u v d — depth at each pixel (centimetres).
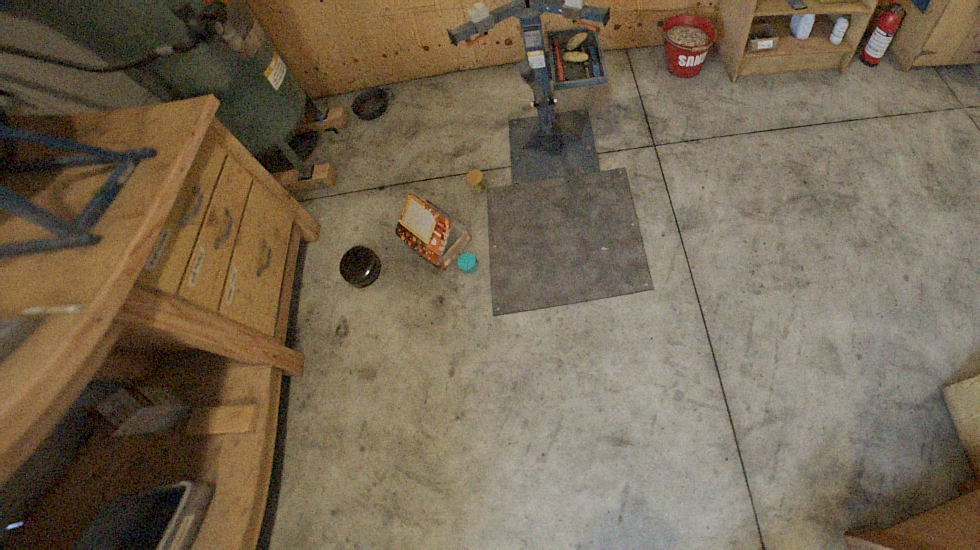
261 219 143.8
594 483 140.4
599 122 229.4
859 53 270.2
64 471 115.1
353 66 225.5
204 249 112.3
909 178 215.8
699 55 233.1
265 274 141.1
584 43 182.7
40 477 112.6
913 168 219.5
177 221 103.8
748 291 181.5
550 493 137.8
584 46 181.6
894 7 229.6
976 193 211.9
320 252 184.1
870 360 164.9
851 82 253.9
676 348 168.2
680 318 174.8
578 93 240.5
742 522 133.0
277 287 147.1
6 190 80.8
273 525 123.1
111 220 92.4
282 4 182.1
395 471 137.5
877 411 153.4
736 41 231.4
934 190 212.1
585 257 187.4
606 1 230.3
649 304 177.8
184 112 114.7
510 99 237.2
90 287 82.6
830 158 221.0
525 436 148.4
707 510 135.6
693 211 201.9
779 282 183.8
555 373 161.6
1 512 108.0
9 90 116.7
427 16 213.1
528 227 194.4
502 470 141.2
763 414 154.3
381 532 125.2
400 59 230.7
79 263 85.8
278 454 135.6
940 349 166.2
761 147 223.4
